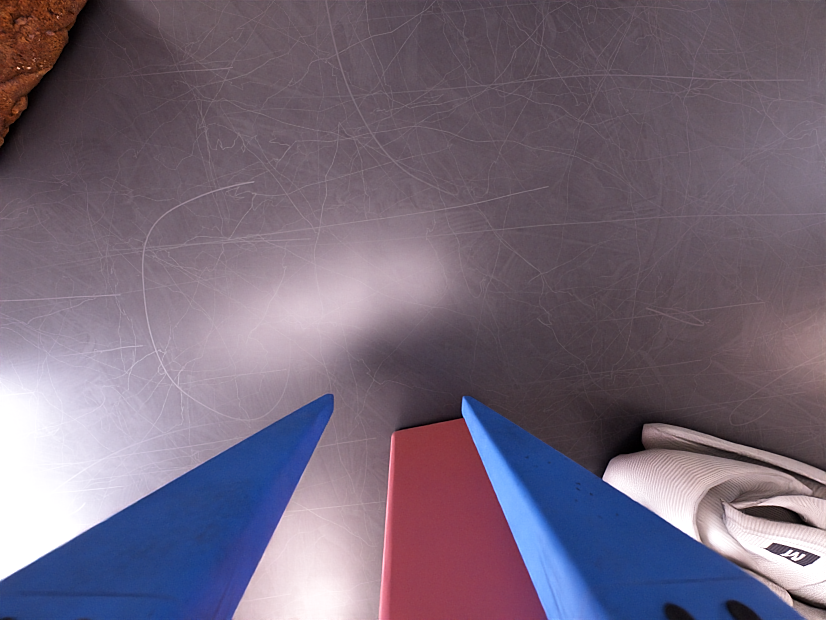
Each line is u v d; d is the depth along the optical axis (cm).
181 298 17.5
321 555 20.4
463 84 16.7
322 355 18.4
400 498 12.9
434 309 18.4
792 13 17.0
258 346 18.1
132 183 16.4
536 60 16.7
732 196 18.4
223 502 6.7
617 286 18.8
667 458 16.8
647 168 17.9
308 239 17.4
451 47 16.4
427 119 16.8
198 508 6.5
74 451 18.4
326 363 18.5
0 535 19.0
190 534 5.8
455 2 16.0
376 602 21.2
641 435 20.4
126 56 15.5
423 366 18.9
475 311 18.5
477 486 12.8
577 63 16.8
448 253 17.9
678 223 18.4
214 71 15.9
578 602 5.2
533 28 16.4
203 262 17.3
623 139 17.6
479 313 18.6
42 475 18.5
